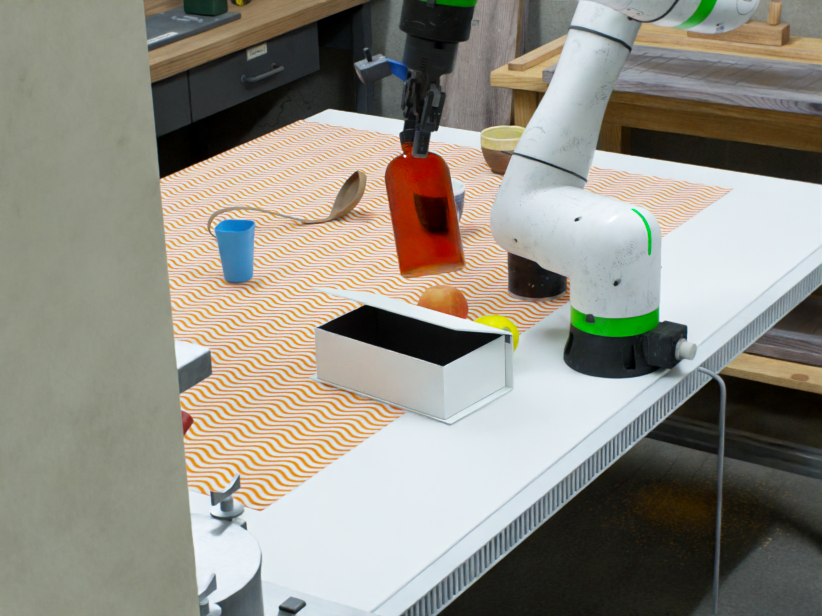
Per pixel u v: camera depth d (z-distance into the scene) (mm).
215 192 3578
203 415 2629
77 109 939
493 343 2634
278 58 4587
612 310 2674
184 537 1090
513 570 3724
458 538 2275
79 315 969
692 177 3577
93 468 1003
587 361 2716
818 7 4327
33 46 902
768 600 3587
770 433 4270
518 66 4139
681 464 4138
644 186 3532
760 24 4304
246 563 1660
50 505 977
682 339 2698
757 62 4046
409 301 3014
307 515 2343
